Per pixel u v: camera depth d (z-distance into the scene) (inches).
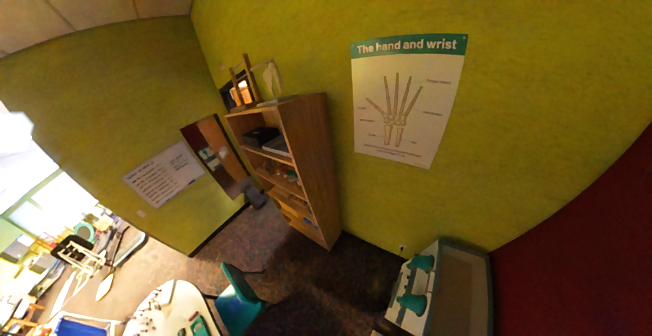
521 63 6.03
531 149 9.31
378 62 17.07
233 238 73.42
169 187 47.37
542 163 8.62
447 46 10.53
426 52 12.52
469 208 21.16
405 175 27.39
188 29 31.52
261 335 33.30
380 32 13.90
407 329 18.16
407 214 34.01
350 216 53.88
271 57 26.75
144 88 28.08
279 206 66.13
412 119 19.76
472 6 5.96
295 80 28.02
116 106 21.13
